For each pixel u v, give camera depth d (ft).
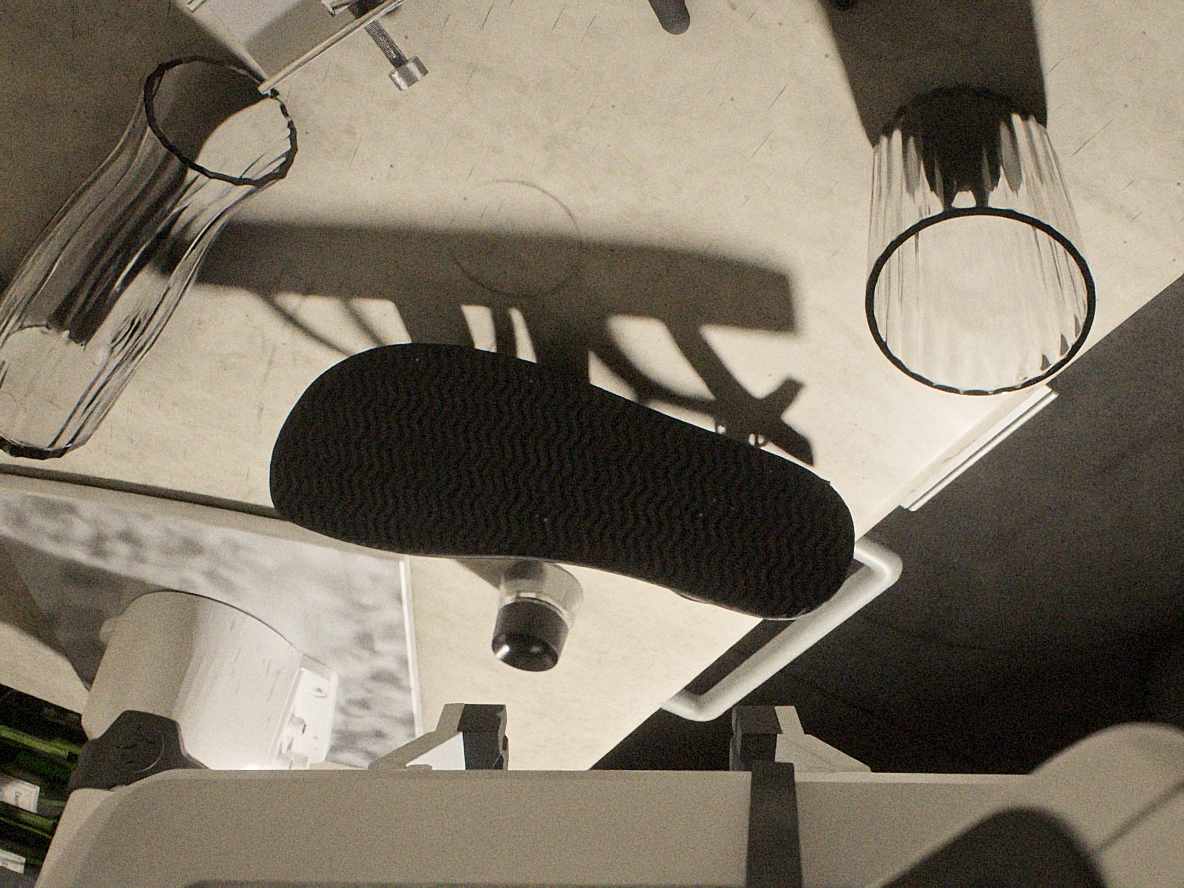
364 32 0.877
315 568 1.799
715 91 0.924
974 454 1.427
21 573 1.939
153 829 0.520
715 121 0.960
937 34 0.810
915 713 7.136
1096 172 0.916
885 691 6.944
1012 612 5.892
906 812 0.563
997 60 0.822
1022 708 6.824
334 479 1.261
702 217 1.085
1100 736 0.221
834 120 0.934
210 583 1.892
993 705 6.858
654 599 1.820
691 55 0.885
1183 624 5.643
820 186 1.018
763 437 1.409
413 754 0.656
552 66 0.915
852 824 0.551
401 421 1.239
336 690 2.230
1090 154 0.897
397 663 2.080
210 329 1.329
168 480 1.676
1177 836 0.185
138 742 1.822
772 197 1.043
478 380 1.223
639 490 1.245
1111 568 5.347
